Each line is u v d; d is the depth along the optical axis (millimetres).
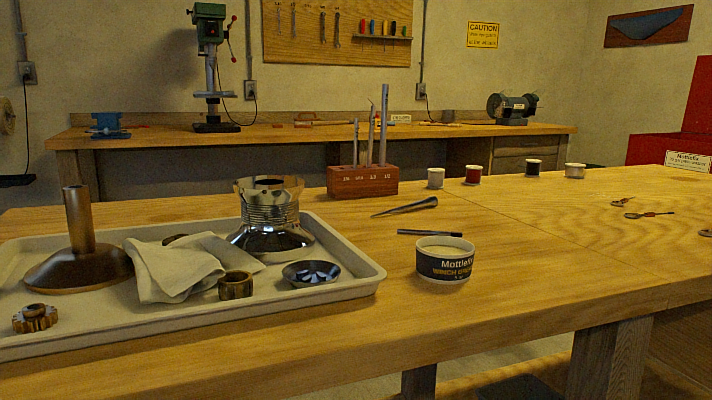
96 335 478
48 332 456
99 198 2767
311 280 641
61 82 2652
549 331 600
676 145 2743
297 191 724
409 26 3326
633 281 672
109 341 486
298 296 561
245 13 2923
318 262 679
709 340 992
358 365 501
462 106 3670
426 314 566
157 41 2780
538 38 3782
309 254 746
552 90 3961
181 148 2886
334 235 762
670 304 683
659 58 3373
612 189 1276
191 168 3026
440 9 3404
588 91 3964
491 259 748
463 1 3457
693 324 1021
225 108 2886
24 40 2534
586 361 779
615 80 3717
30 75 2572
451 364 2000
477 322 551
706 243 843
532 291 634
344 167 1147
